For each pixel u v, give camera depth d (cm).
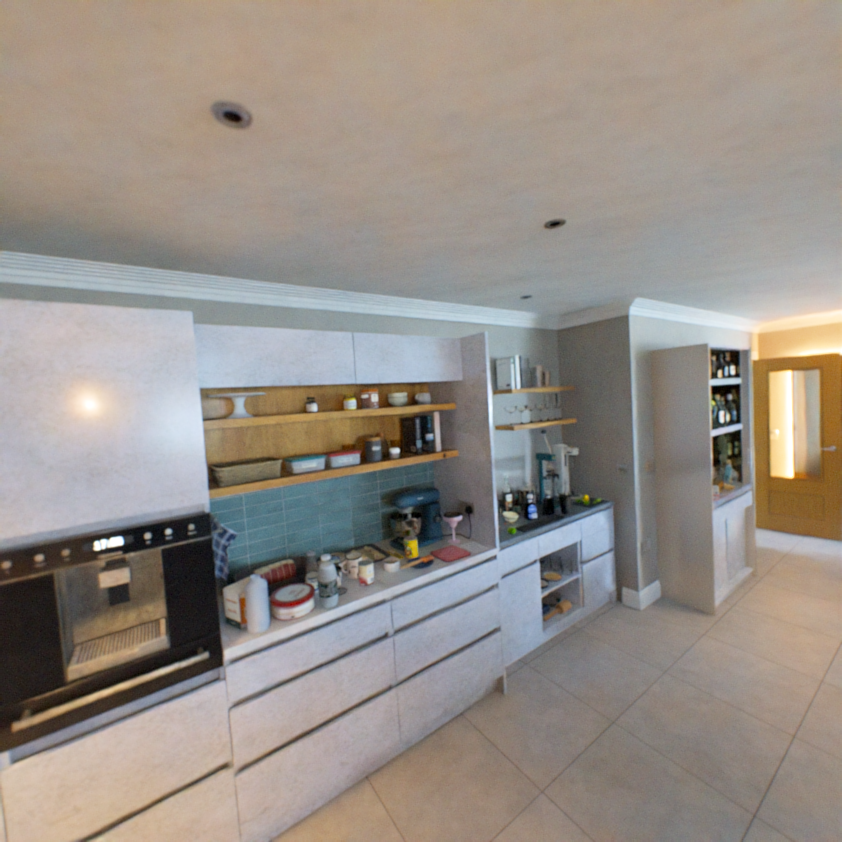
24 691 116.6
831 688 224.3
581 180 122.3
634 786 176.1
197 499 142.1
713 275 240.4
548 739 202.7
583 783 178.9
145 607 146.4
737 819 160.3
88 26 65.1
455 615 212.6
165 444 136.4
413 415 266.5
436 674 205.3
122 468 129.6
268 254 165.2
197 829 142.7
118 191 112.8
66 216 124.7
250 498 207.0
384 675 187.3
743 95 90.1
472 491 244.2
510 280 224.4
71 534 125.9
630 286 254.3
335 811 173.3
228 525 201.0
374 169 109.8
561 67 79.2
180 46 69.6
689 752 190.7
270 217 133.5
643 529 319.0
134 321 131.2
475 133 97.4
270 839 163.3
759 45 76.9
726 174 124.1
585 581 301.4
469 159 107.9
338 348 196.1
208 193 116.7
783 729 200.0
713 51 77.6
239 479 181.1
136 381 131.6
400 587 190.8
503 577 251.0
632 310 304.6
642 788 175.0
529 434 337.1
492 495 229.8
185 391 139.7
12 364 114.7
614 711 217.7
